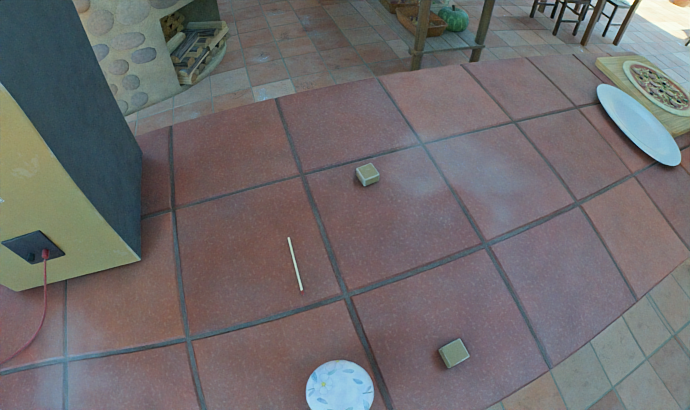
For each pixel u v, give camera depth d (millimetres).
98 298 458
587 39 2875
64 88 334
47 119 288
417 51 2128
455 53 2609
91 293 462
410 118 701
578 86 814
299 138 664
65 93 336
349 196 585
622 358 1201
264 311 466
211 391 394
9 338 395
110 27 1646
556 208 572
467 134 682
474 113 717
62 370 378
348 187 596
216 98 2238
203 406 382
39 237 365
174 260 509
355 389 297
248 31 2796
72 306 443
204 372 409
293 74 2388
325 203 576
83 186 358
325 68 2432
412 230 547
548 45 2849
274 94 2253
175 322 449
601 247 520
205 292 479
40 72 279
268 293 483
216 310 464
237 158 633
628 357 1199
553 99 766
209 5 2465
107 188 432
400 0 2331
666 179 620
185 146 652
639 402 1071
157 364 408
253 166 622
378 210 569
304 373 417
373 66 2455
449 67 820
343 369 310
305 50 2582
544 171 624
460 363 422
